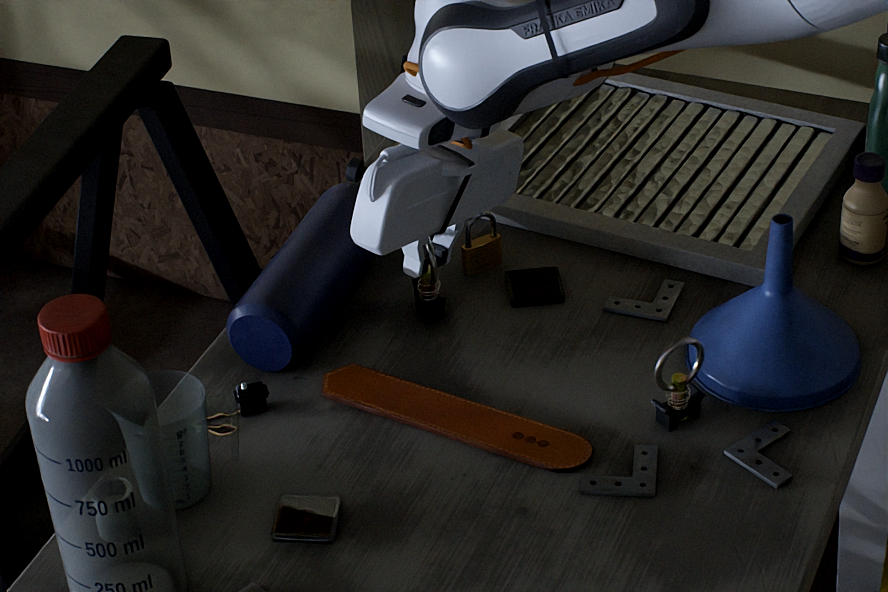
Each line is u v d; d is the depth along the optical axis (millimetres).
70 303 1281
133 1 2861
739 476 1499
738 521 1455
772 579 1399
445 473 1522
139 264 3176
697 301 1703
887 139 1746
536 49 1388
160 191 3062
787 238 1545
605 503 1481
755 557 1420
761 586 1393
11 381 2981
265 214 3000
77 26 2934
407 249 1640
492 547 1446
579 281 1738
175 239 3109
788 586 1391
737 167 1856
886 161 1760
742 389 1568
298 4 2744
